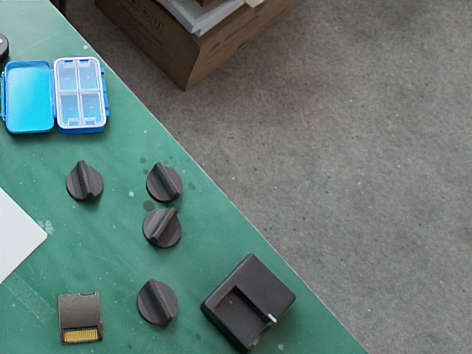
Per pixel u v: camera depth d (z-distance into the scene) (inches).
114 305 27.62
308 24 75.08
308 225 61.89
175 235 29.05
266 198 63.37
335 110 68.81
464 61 72.29
